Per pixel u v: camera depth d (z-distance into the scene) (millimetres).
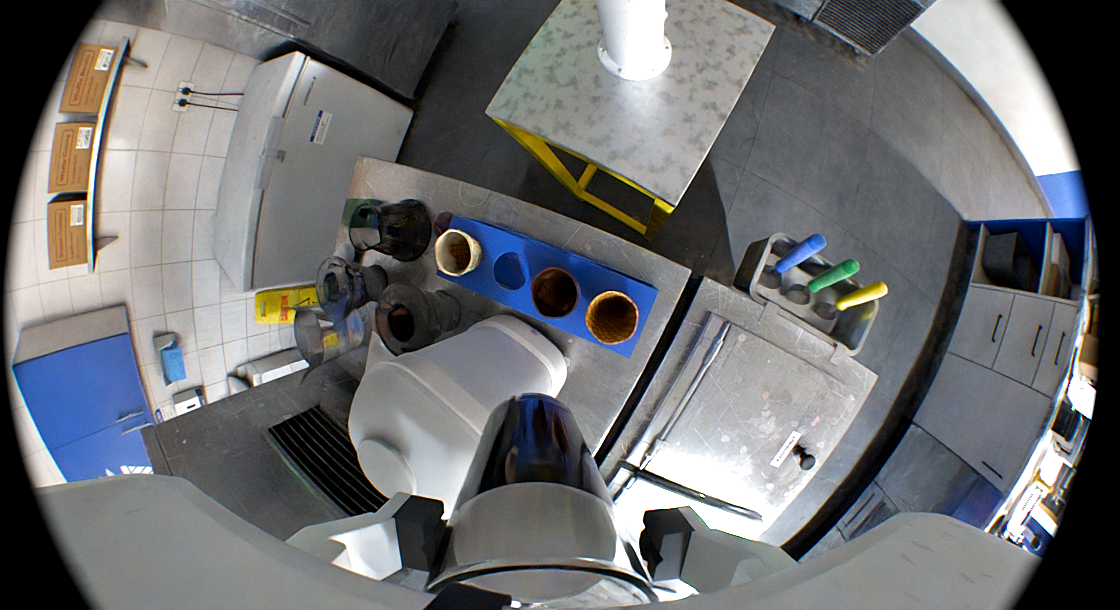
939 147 641
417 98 1442
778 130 1002
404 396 243
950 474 479
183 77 459
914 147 726
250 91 775
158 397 832
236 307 1348
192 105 591
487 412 280
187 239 884
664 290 459
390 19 893
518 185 1391
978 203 569
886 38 458
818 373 376
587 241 480
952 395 630
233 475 318
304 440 471
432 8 1029
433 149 1481
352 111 1073
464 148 1431
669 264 450
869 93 764
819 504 1191
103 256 391
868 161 867
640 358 488
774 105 978
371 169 577
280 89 696
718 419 437
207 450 314
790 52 871
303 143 934
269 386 551
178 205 763
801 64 870
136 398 561
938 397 721
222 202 934
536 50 432
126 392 501
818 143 948
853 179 920
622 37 313
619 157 436
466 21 1283
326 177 1139
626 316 401
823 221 1017
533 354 447
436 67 1388
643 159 426
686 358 451
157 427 255
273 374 1641
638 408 503
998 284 505
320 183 1124
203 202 907
